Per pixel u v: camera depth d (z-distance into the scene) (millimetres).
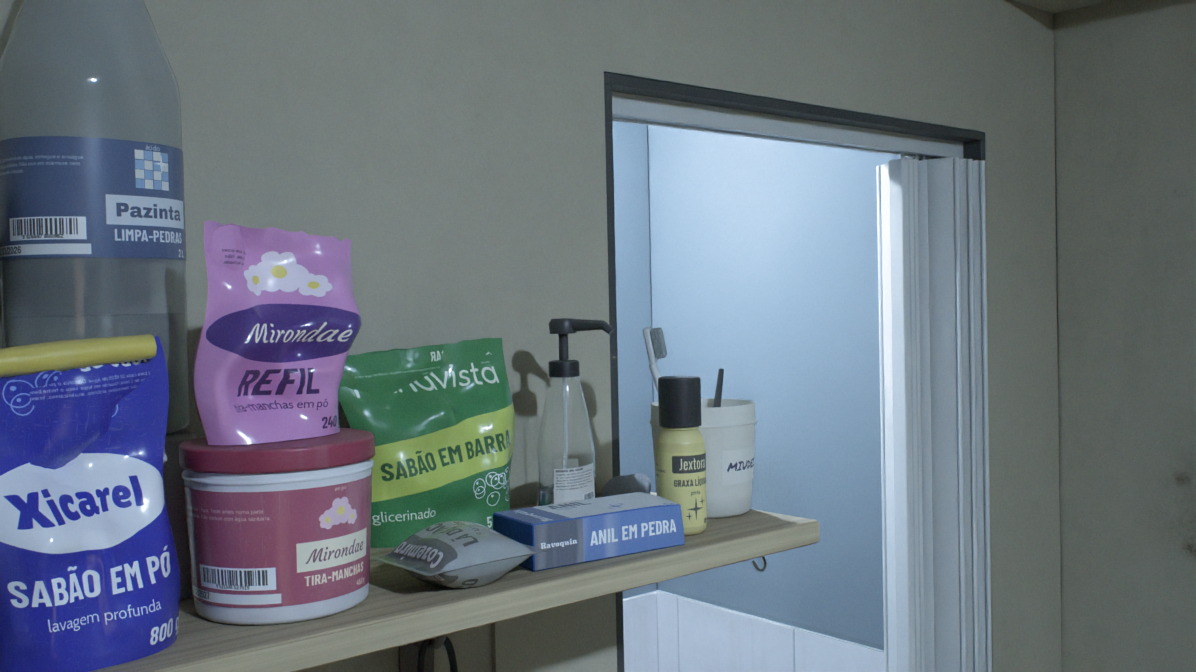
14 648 573
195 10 846
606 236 1115
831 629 1921
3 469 590
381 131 950
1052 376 1711
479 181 1014
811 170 1926
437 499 881
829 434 1913
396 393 894
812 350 1937
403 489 869
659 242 2224
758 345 2032
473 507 908
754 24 1258
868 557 1857
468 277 1007
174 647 621
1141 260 1618
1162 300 1597
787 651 1991
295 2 899
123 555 604
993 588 1600
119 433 632
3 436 589
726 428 948
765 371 2021
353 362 865
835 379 1900
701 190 2130
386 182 953
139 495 628
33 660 572
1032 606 1672
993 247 1597
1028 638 1664
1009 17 1623
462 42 1003
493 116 1024
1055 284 1717
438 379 913
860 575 1870
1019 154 1644
